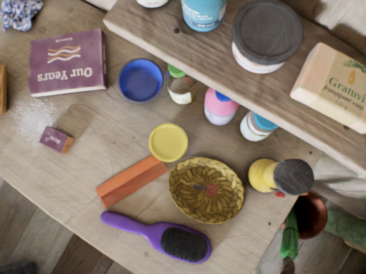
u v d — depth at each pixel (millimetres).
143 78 618
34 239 1446
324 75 261
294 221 940
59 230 1443
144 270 583
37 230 1451
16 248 1446
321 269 1336
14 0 651
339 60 261
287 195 583
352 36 284
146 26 310
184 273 577
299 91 265
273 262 1358
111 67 640
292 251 679
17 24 653
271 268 1355
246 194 588
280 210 580
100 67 610
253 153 597
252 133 519
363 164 277
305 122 286
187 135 611
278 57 255
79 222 603
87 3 683
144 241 590
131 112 625
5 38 671
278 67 289
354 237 1006
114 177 605
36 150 629
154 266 583
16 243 1449
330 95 258
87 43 619
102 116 628
